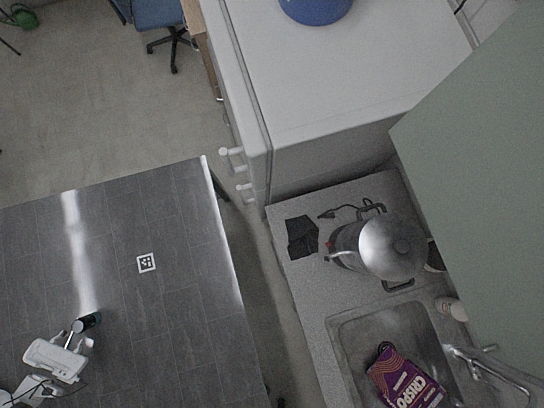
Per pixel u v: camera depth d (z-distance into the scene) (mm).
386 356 1092
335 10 591
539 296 345
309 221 1055
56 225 1114
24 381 816
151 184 1144
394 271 673
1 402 705
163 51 2275
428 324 1031
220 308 1048
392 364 1056
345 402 959
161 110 2172
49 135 2139
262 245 1963
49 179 2070
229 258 1084
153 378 1003
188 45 2191
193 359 1014
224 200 1937
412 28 624
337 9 591
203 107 2174
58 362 876
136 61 2259
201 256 1086
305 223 1057
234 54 621
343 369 976
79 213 1123
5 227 1115
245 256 1949
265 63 610
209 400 988
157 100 2189
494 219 376
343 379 971
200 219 1114
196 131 2135
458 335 996
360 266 756
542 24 256
